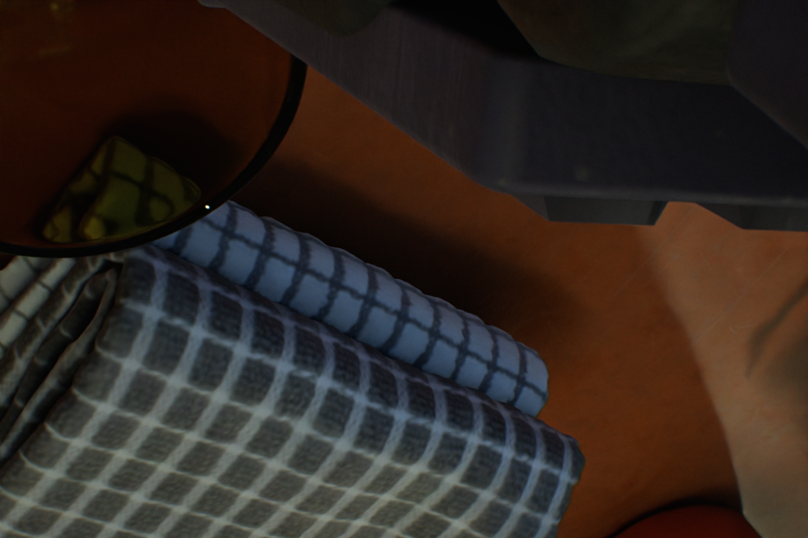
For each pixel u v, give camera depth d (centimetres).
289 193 39.4
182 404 33.7
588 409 48.6
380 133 38.8
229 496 36.1
